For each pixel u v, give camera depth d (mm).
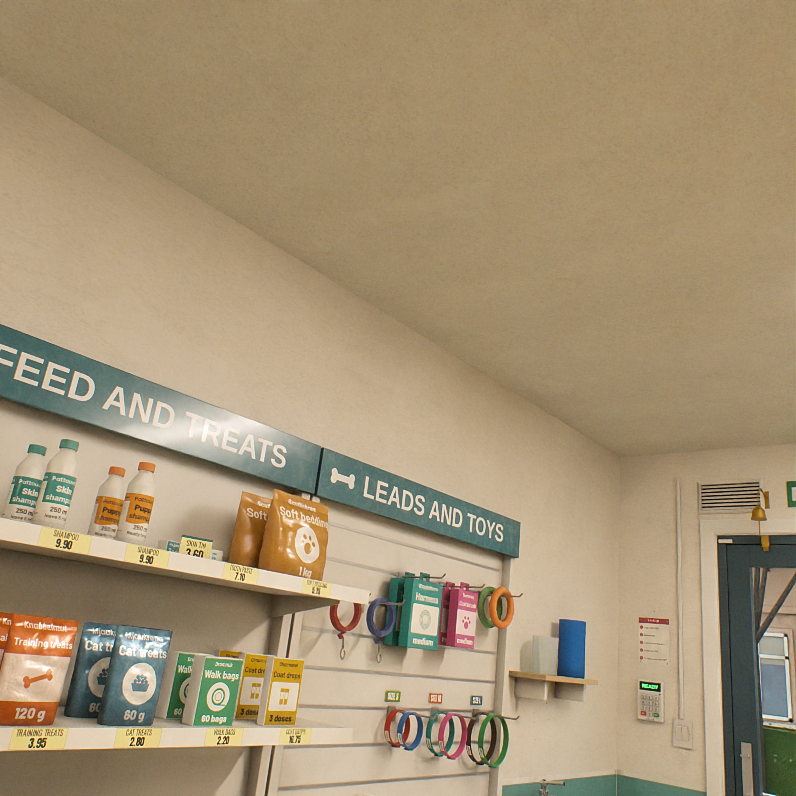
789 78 1386
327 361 2292
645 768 3323
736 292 2152
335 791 2041
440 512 2487
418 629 2225
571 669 2983
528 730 2882
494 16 1327
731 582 3345
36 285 1621
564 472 3393
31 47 1528
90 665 1402
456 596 2406
